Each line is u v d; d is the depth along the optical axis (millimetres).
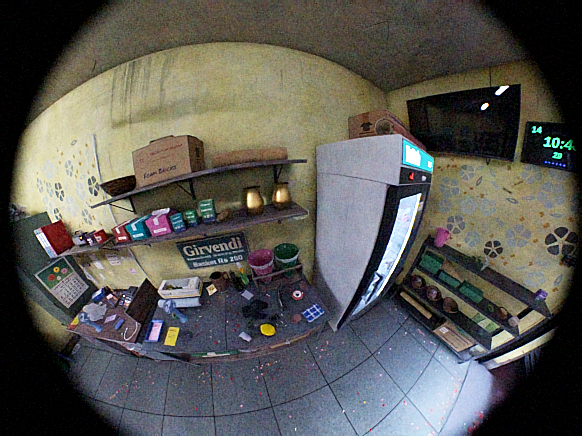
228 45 341
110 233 380
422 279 954
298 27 291
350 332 966
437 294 699
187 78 360
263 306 736
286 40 402
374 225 514
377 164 437
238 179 766
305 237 1134
